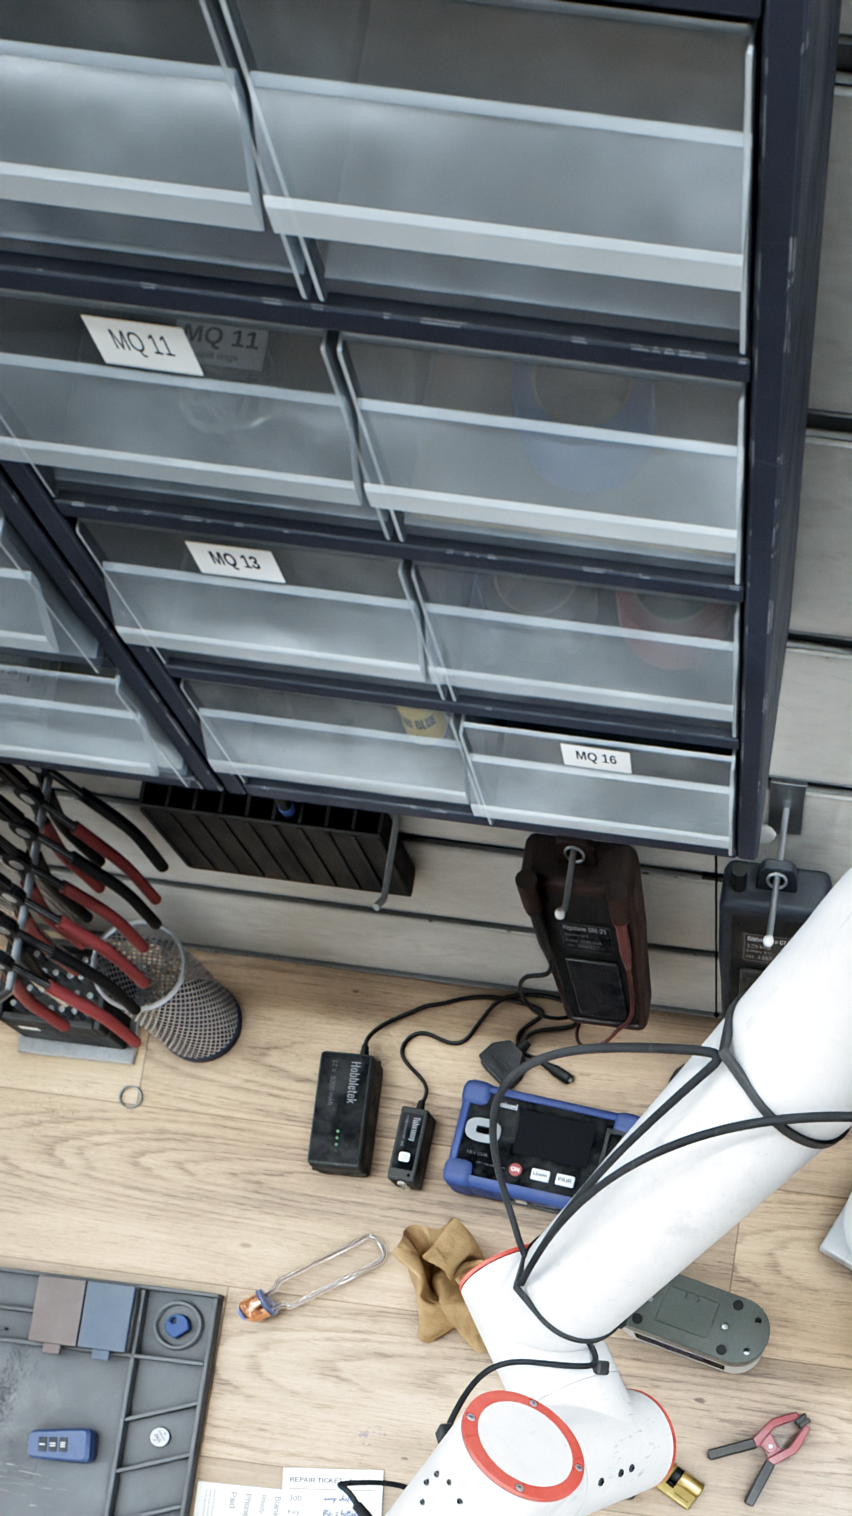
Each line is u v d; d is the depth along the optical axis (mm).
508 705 400
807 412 391
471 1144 851
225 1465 872
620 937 659
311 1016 899
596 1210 461
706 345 265
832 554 447
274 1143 891
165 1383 874
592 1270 485
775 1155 391
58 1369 874
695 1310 793
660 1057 897
